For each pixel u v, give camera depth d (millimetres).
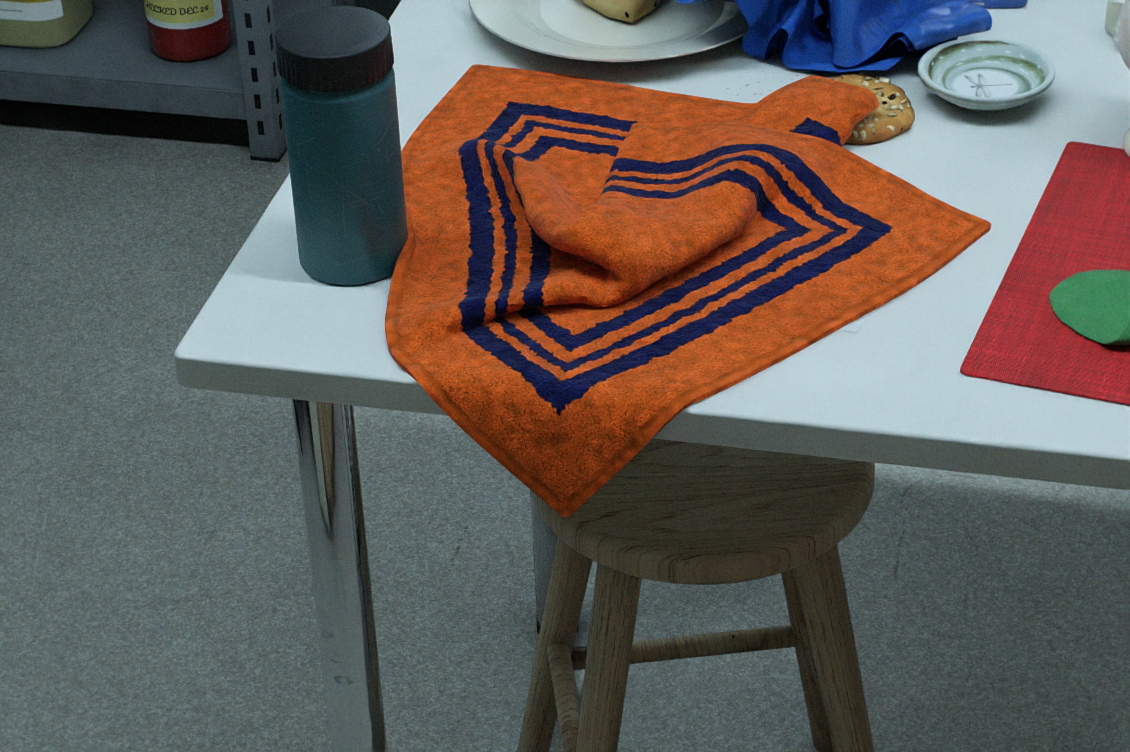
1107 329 1539
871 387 1505
